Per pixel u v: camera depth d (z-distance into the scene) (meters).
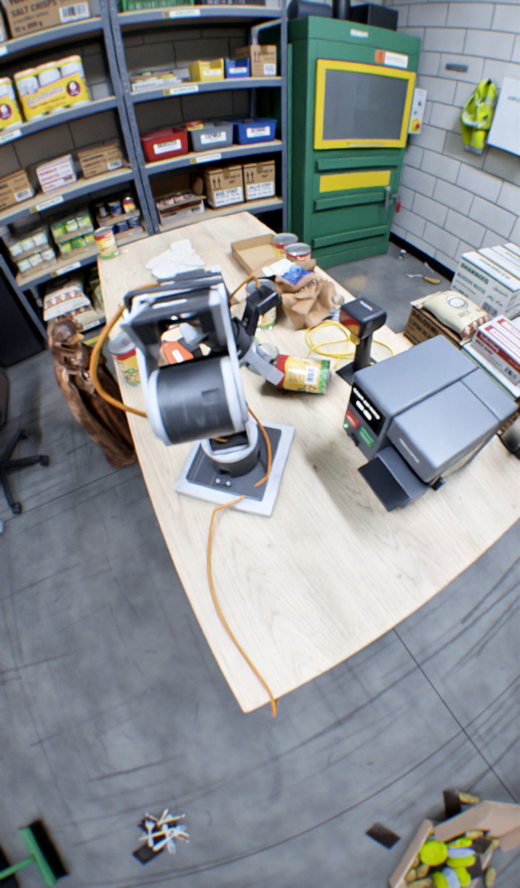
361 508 0.547
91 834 0.503
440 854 0.455
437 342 0.559
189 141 1.685
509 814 0.469
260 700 0.360
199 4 1.064
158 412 0.203
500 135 1.506
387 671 1.012
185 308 0.183
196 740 0.834
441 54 1.560
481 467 0.591
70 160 1.413
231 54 1.601
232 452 0.507
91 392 1.187
